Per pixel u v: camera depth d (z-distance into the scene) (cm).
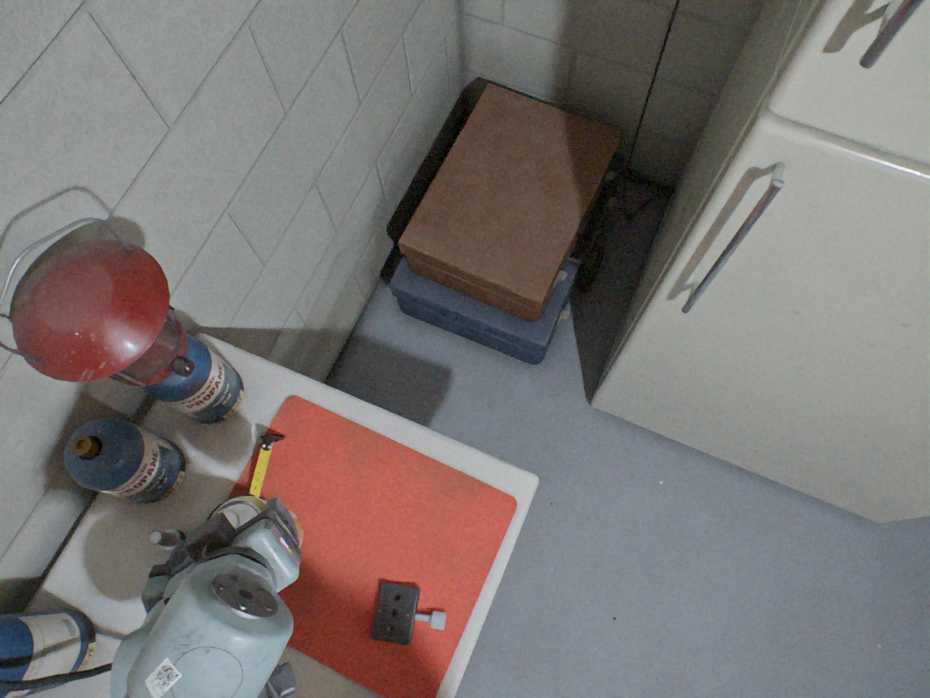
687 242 93.0
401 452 103.0
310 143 127.3
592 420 180.1
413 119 172.7
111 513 100.9
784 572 166.6
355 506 100.4
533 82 187.4
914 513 149.2
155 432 105.0
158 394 90.9
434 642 94.0
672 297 107.4
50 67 70.3
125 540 99.6
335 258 159.1
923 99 58.8
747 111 81.6
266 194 119.4
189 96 91.4
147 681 42.4
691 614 163.7
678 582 166.2
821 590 165.1
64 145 75.4
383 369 185.7
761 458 158.2
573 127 172.2
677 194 167.7
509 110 174.3
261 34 100.9
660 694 158.0
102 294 70.6
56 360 70.3
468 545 98.3
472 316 171.3
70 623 91.0
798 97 63.7
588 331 188.7
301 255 141.6
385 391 183.6
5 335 77.8
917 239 74.0
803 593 164.9
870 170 68.0
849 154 67.6
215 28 91.1
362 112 143.3
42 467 92.1
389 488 101.2
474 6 171.6
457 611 95.3
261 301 132.8
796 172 72.4
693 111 172.9
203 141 97.7
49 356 70.3
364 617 95.2
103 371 70.8
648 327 120.5
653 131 185.3
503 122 173.1
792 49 63.6
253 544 54.3
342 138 139.0
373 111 148.2
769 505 172.1
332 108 130.2
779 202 77.7
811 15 60.3
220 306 119.2
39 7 67.1
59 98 72.6
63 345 69.8
